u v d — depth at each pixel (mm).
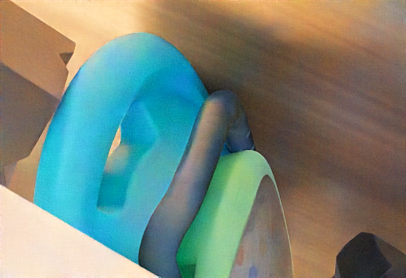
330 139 113
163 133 99
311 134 113
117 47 91
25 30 91
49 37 93
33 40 90
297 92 110
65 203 81
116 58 90
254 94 112
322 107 110
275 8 104
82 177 82
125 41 93
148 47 95
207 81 114
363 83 106
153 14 110
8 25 89
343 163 114
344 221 120
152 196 92
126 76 90
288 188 120
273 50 108
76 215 82
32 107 85
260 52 108
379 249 104
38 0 115
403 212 115
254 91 112
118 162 96
